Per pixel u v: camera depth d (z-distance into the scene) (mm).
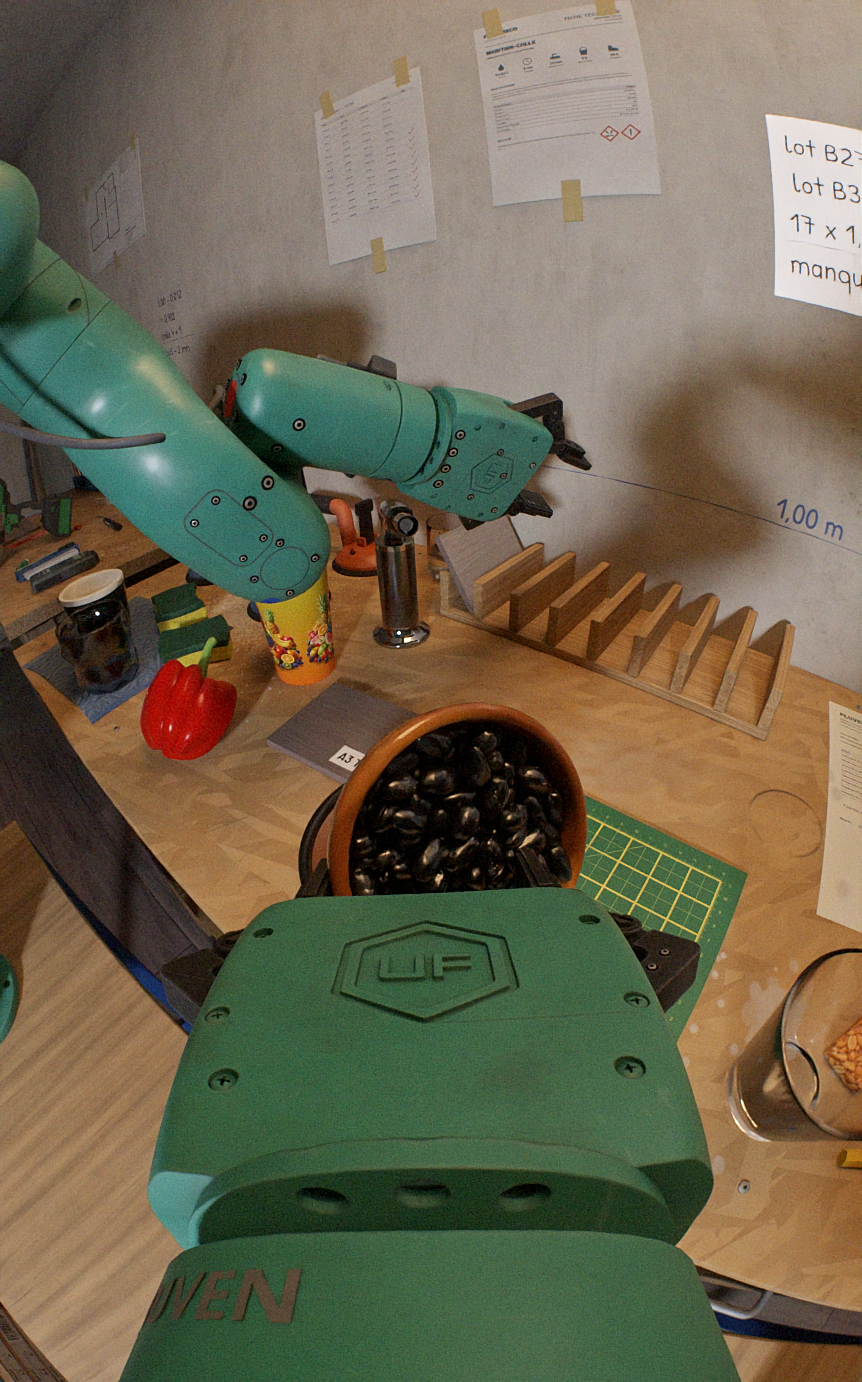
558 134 332
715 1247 140
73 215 913
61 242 1026
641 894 327
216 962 142
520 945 110
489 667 552
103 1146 253
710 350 409
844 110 128
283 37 341
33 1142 241
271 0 276
